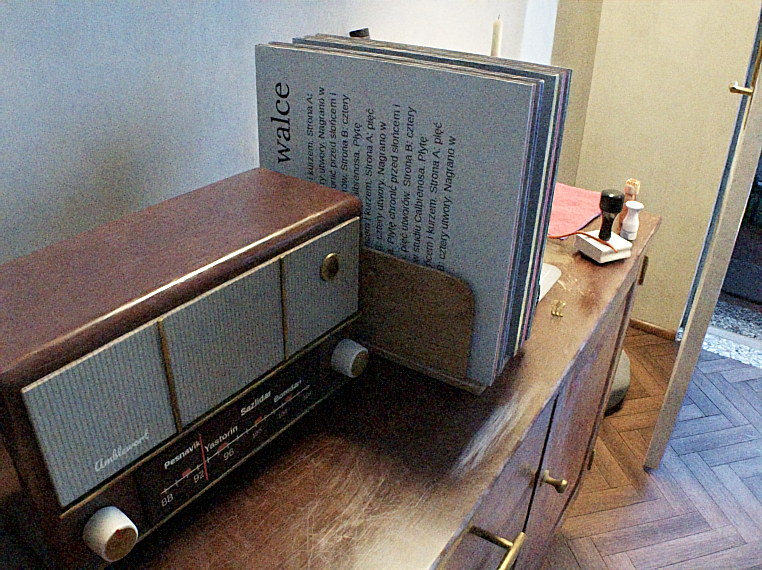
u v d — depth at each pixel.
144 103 0.662
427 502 0.549
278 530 0.517
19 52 0.525
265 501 0.544
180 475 0.490
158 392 0.446
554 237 1.013
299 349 0.574
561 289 0.887
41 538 0.414
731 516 1.592
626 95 2.089
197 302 0.451
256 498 0.546
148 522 0.478
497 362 0.683
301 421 0.636
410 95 0.588
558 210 1.111
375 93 0.608
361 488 0.561
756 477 1.715
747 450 1.814
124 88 0.634
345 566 0.488
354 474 0.576
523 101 0.530
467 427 0.635
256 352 0.524
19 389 0.354
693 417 1.949
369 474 0.576
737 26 1.802
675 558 1.479
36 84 0.550
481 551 0.682
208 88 0.733
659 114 2.053
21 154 0.559
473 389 0.676
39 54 0.542
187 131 0.727
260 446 0.567
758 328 2.425
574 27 1.816
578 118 2.120
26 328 0.381
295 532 0.516
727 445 1.836
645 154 2.135
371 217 0.673
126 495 0.453
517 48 1.488
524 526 0.907
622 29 2.005
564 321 0.814
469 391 0.681
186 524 0.517
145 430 0.445
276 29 0.796
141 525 0.475
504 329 0.661
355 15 0.925
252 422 0.547
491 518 0.668
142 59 0.641
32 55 0.537
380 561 0.494
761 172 4.086
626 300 1.159
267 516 0.529
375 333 0.725
